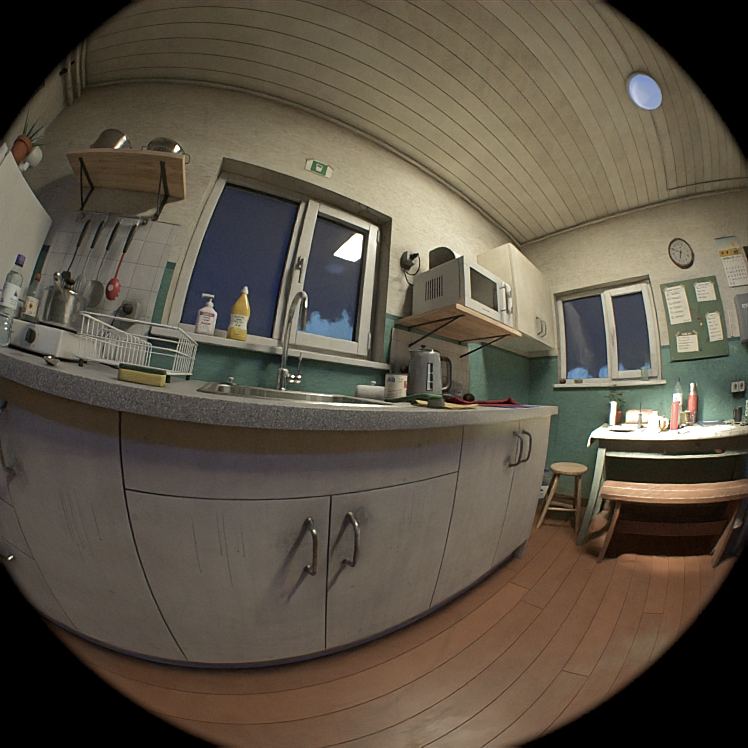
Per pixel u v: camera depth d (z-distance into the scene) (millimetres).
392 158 1460
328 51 700
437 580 612
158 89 587
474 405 732
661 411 1040
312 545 429
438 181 1701
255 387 895
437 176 1653
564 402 1828
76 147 377
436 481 621
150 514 277
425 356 1000
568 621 395
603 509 1246
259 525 381
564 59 408
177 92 667
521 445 818
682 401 837
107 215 588
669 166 579
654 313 1216
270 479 407
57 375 190
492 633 487
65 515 162
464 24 438
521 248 2369
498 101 894
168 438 322
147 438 301
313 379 1073
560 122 860
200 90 747
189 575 284
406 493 565
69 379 205
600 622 288
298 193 1194
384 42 639
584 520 966
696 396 726
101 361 359
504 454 818
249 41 539
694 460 657
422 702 210
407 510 563
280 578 379
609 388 1486
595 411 1561
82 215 503
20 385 145
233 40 498
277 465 417
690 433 533
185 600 258
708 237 568
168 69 514
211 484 350
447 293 1151
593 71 369
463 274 1078
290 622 362
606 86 409
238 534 357
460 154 1410
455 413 615
